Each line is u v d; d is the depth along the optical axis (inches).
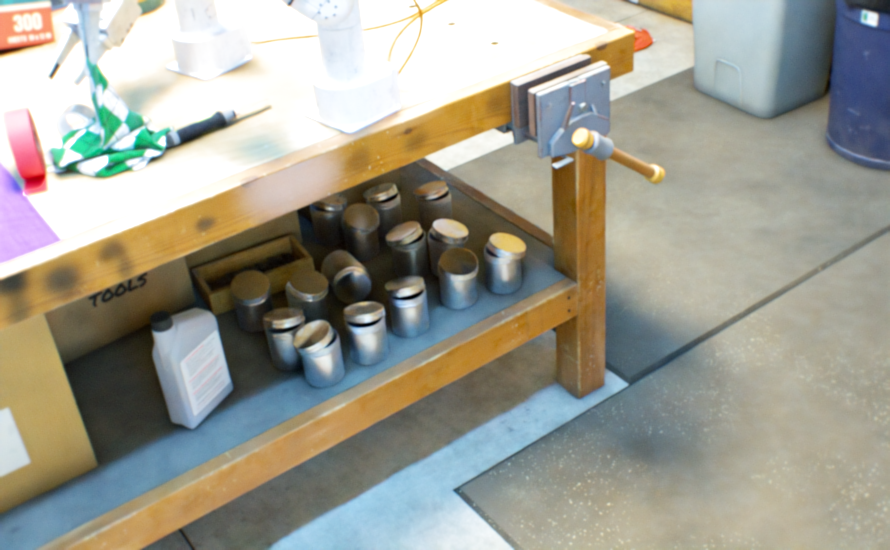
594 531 89.69
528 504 92.76
